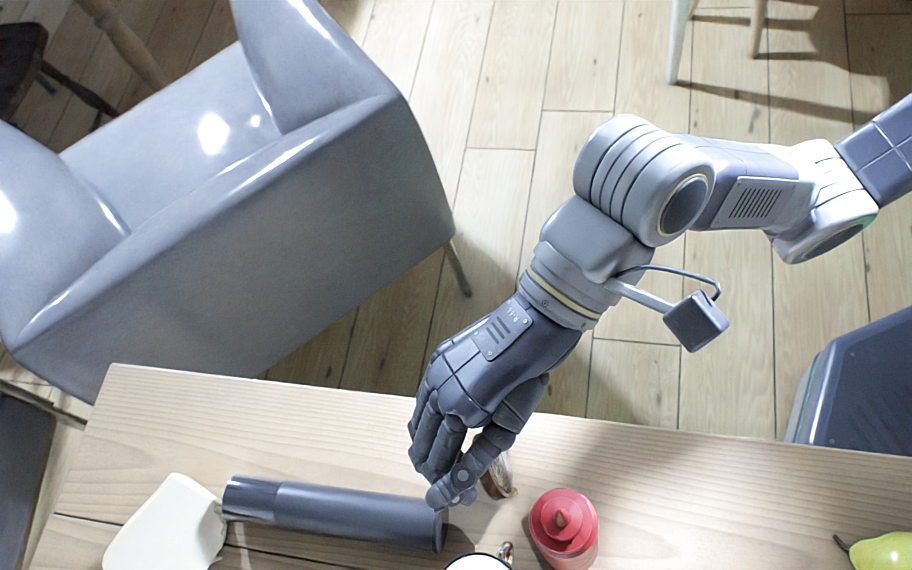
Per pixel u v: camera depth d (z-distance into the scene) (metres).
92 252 1.179
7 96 1.677
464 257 1.779
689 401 1.521
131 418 0.866
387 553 0.740
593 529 0.570
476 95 2.006
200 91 1.512
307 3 1.226
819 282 1.585
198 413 0.852
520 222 1.795
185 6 2.413
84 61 2.382
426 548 0.702
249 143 1.418
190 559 0.759
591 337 1.625
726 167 0.465
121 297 1.044
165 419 0.857
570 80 1.968
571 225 0.458
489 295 1.720
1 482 1.293
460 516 0.744
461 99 2.009
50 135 2.252
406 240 1.349
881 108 1.751
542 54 2.029
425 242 1.397
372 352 1.710
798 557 0.670
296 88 1.215
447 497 0.456
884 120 0.636
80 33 2.452
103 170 1.475
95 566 0.792
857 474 0.693
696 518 0.701
